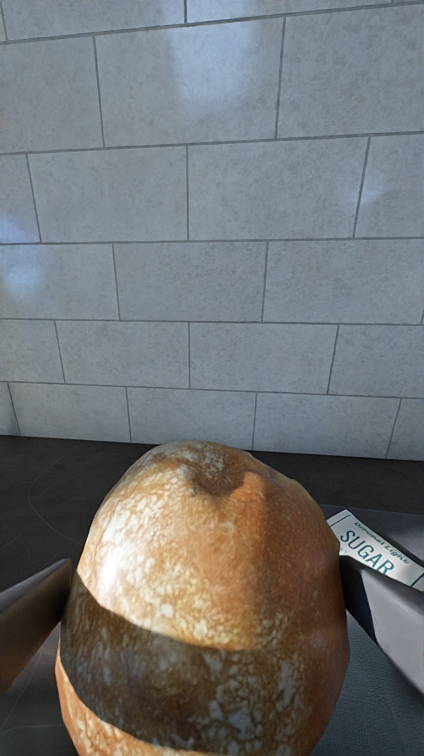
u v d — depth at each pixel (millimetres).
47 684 119
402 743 102
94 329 278
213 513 75
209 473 93
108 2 197
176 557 67
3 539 190
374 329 249
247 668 57
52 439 325
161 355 279
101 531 81
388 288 237
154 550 68
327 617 69
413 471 269
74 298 270
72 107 220
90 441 321
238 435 300
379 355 256
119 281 260
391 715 109
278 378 274
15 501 226
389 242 226
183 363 280
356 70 194
